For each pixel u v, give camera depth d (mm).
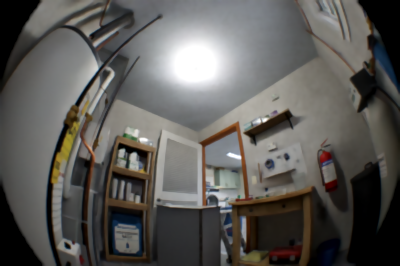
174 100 2041
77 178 695
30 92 112
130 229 1059
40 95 158
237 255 809
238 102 2077
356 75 284
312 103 1122
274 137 1471
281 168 1249
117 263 674
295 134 1243
